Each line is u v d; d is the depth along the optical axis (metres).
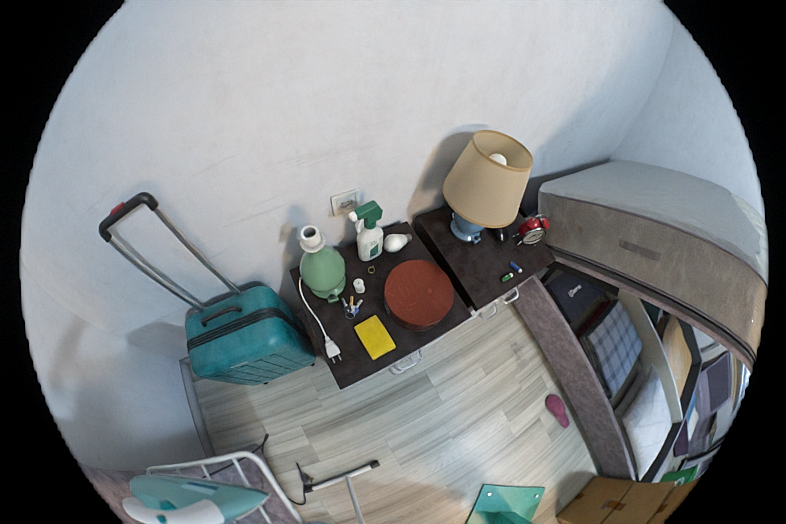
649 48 0.418
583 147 1.106
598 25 0.352
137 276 0.437
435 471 0.856
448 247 0.826
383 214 0.820
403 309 0.631
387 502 0.764
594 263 0.721
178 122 0.271
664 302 0.453
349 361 0.622
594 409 0.810
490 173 0.539
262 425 0.892
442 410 1.009
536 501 0.722
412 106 0.506
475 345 1.177
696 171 0.738
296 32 0.262
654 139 1.031
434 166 0.730
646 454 0.560
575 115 0.793
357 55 0.348
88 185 0.193
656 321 1.019
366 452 0.889
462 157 0.602
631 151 1.299
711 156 0.520
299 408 0.961
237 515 0.146
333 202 0.645
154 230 0.393
